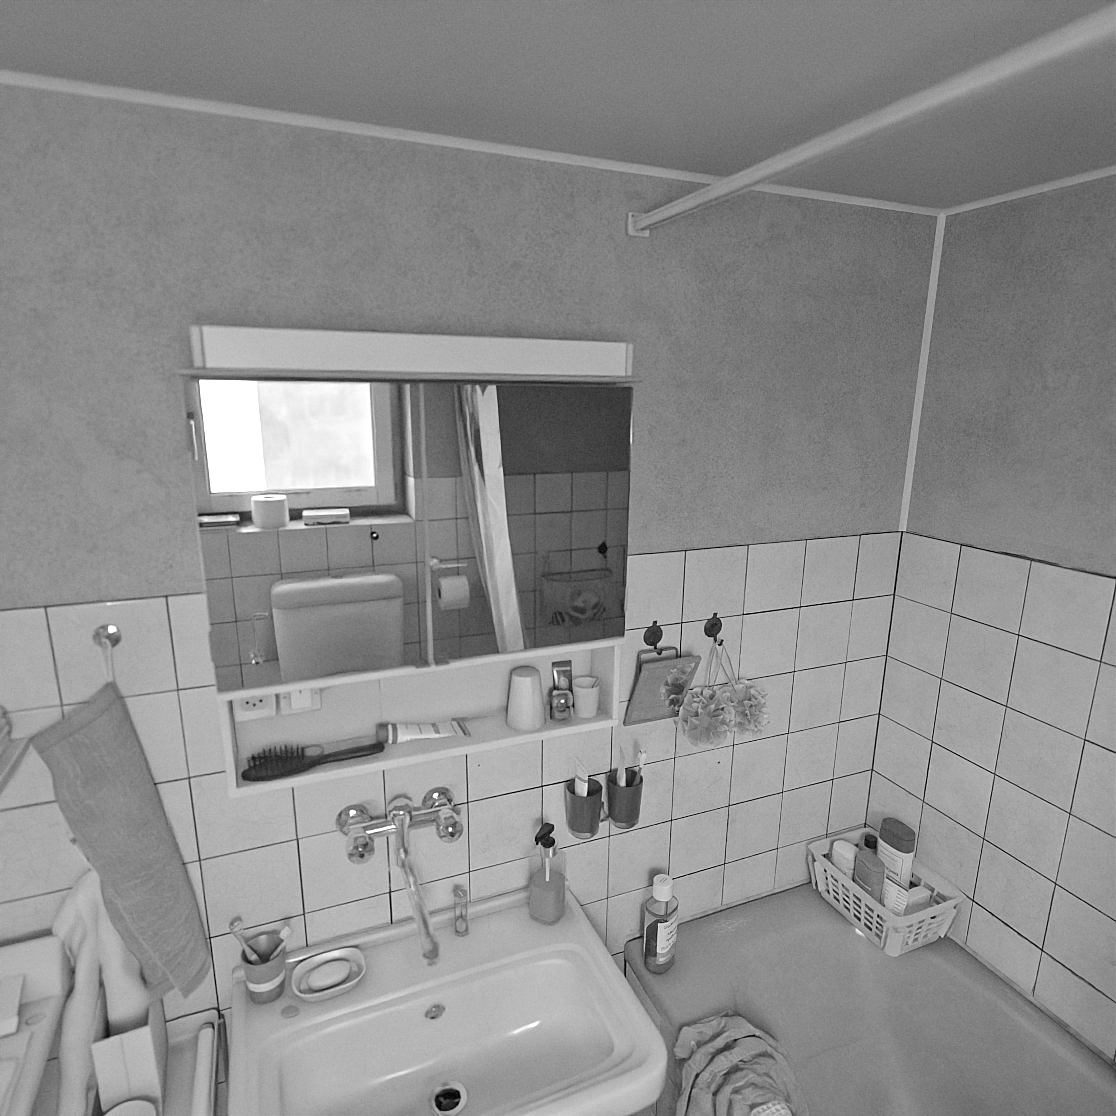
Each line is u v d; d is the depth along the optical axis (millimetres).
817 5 705
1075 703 1318
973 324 1448
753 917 1662
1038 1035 1373
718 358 1362
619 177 1208
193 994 1233
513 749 1373
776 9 713
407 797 1308
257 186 1009
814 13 720
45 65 856
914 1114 1535
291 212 1032
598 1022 1203
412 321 1131
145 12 732
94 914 1112
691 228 1280
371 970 1265
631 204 1227
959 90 656
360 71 863
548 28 755
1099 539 1262
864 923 1617
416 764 1300
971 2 696
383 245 1089
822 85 888
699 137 1075
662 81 882
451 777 1334
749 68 844
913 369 1558
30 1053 946
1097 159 1155
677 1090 1381
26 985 1031
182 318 1009
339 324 1090
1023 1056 1395
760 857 1706
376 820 1249
